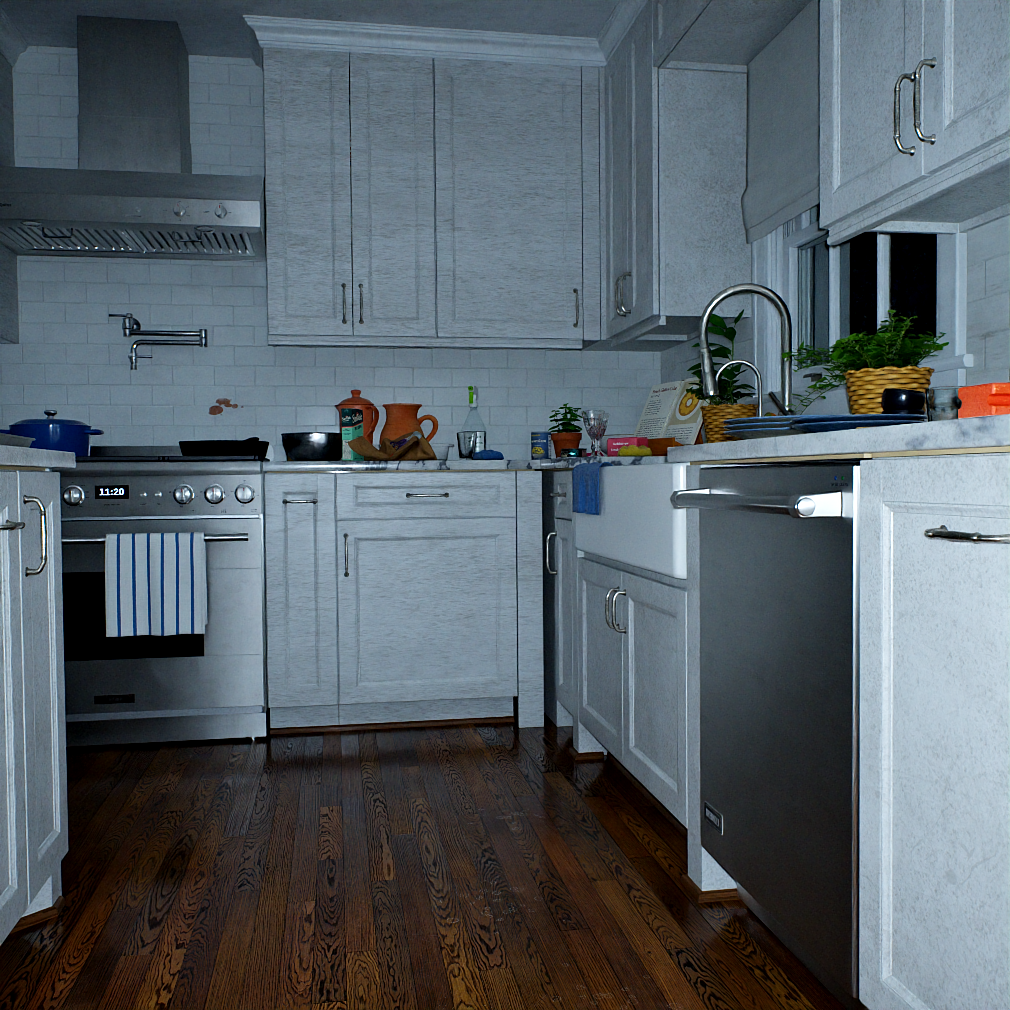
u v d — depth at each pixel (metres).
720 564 1.858
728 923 1.887
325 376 3.847
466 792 2.690
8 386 3.656
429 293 3.588
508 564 3.355
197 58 3.735
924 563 1.236
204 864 2.203
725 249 3.181
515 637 3.366
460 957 1.763
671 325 3.496
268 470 3.197
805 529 1.520
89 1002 1.623
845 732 1.409
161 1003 1.618
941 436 1.135
